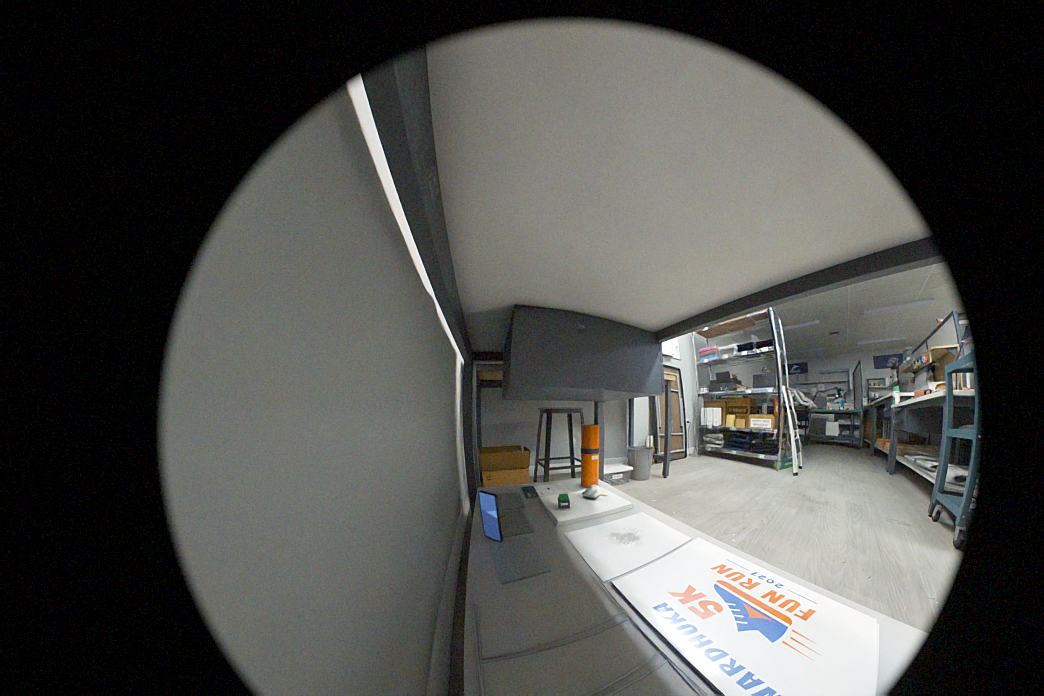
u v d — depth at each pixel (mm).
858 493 598
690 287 369
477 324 598
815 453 1899
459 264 296
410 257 237
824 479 980
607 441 2145
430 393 513
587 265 342
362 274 134
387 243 158
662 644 190
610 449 2166
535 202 182
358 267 123
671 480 1604
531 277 380
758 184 88
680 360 2531
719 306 415
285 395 70
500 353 916
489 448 1540
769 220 129
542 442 1892
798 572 352
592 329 583
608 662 174
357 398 176
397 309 249
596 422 1133
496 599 296
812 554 390
